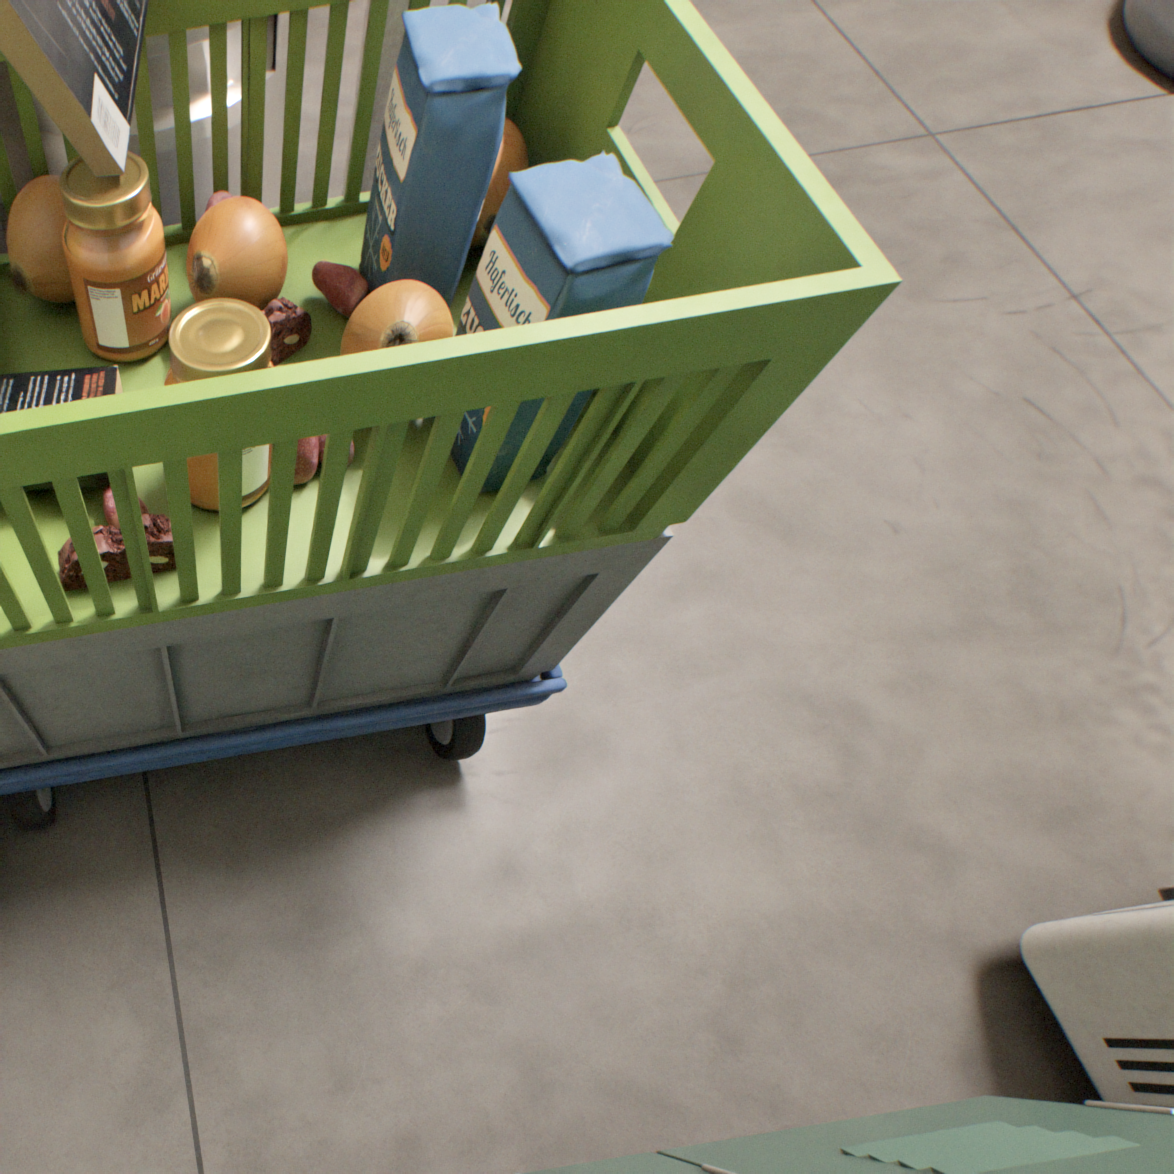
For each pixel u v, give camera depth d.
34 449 0.300
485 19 0.392
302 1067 0.668
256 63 0.463
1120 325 0.920
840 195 1.037
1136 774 0.716
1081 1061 0.593
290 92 0.480
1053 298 0.943
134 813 0.768
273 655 0.520
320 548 0.402
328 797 0.761
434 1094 0.653
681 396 0.401
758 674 0.780
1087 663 0.761
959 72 1.118
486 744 0.771
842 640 0.788
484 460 0.356
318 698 0.587
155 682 0.531
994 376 0.904
